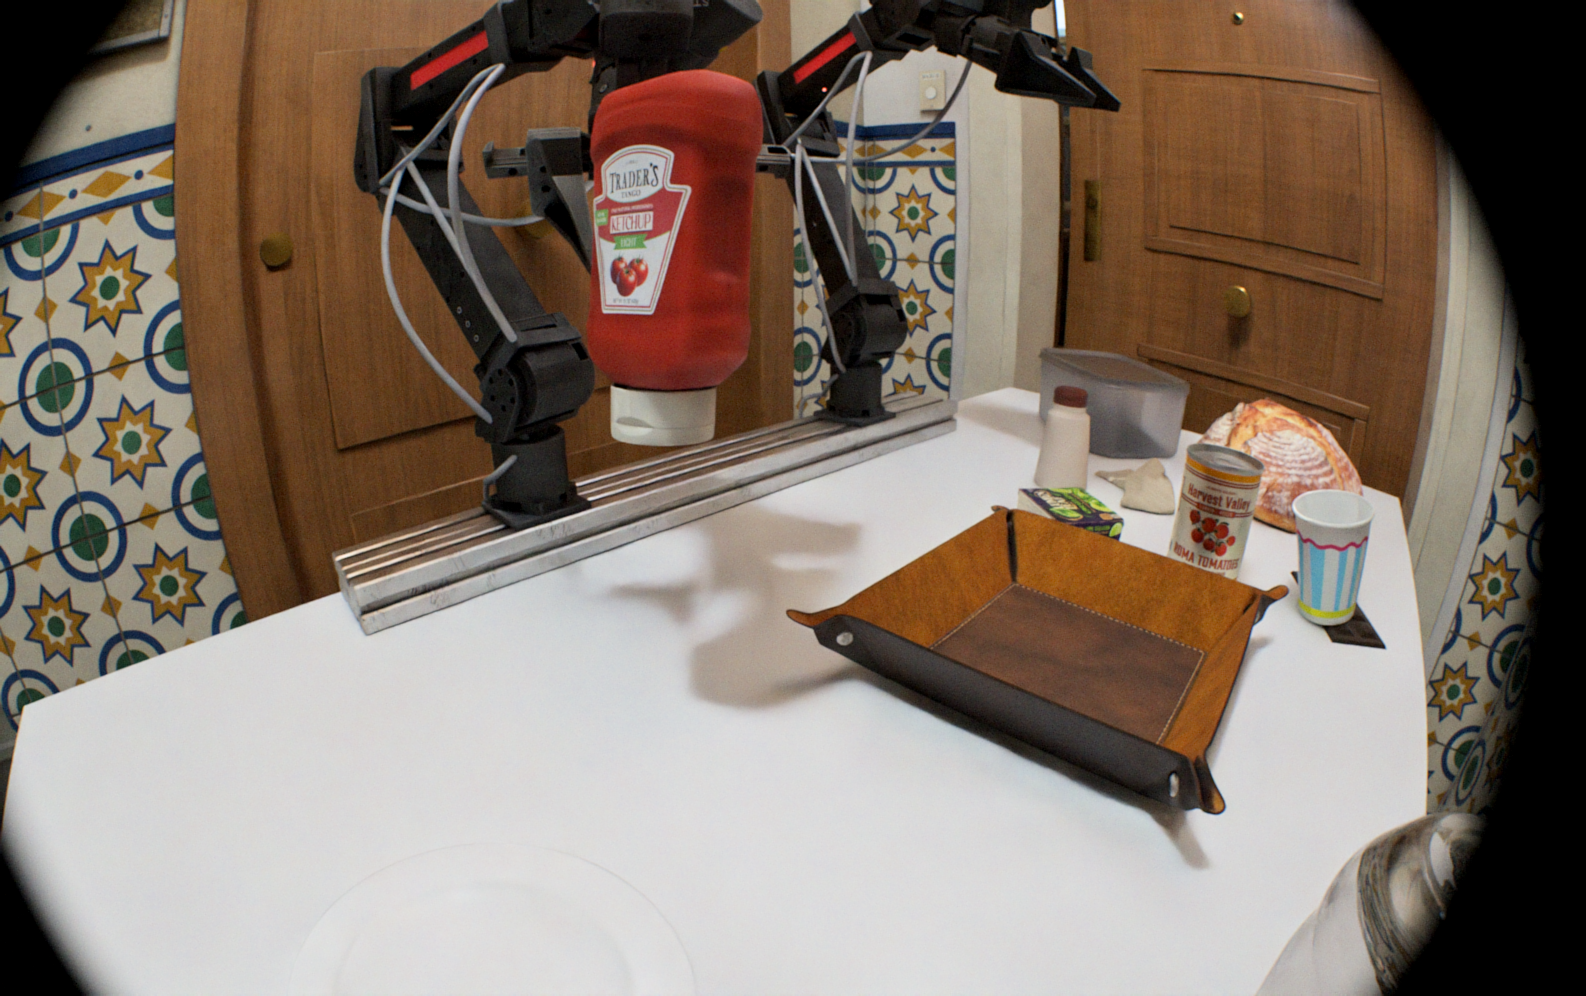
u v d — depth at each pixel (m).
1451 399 0.651
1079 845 0.291
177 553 0.732
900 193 1.343
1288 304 0.994
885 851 0.302
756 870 0.295
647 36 0.303
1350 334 0.900
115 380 0.615
